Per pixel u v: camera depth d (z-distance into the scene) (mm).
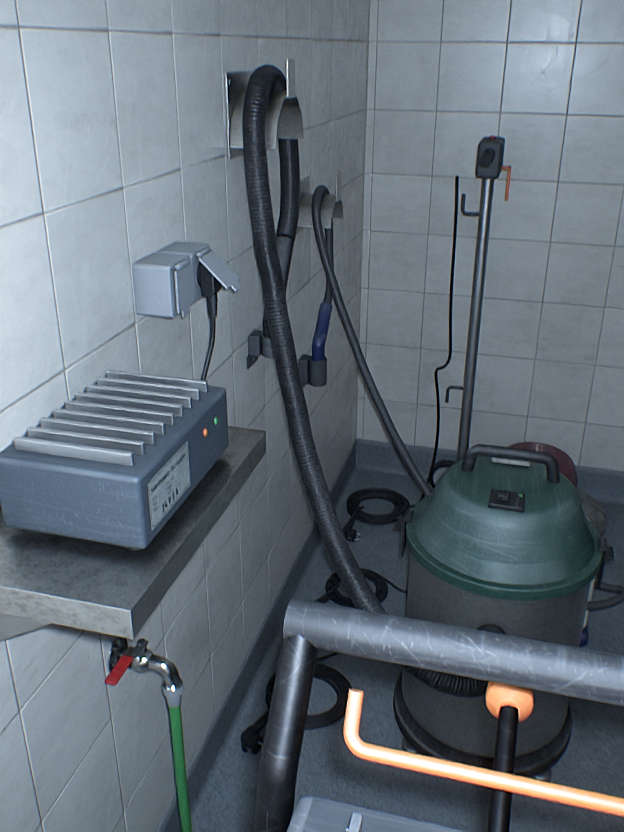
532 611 1380
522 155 2277
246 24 1357
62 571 716
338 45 1955
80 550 746
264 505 1794
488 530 1370
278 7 1503
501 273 2426
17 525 757
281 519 1951
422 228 2433
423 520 1495
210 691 1579
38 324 871
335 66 1951
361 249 2506
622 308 2376
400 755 508
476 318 2221
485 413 2623
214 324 1182
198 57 1187
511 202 2336
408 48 2242
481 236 2128
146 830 1340
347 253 2321
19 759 935
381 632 507
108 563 728
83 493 720
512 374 2546
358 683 1867
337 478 2533
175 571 752
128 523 721
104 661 1118
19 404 855
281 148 1500
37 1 805
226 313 1423
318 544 2368
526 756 1554
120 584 699
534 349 2494
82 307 955
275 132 1310
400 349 2610
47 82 837
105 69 943
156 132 1085
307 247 1895
